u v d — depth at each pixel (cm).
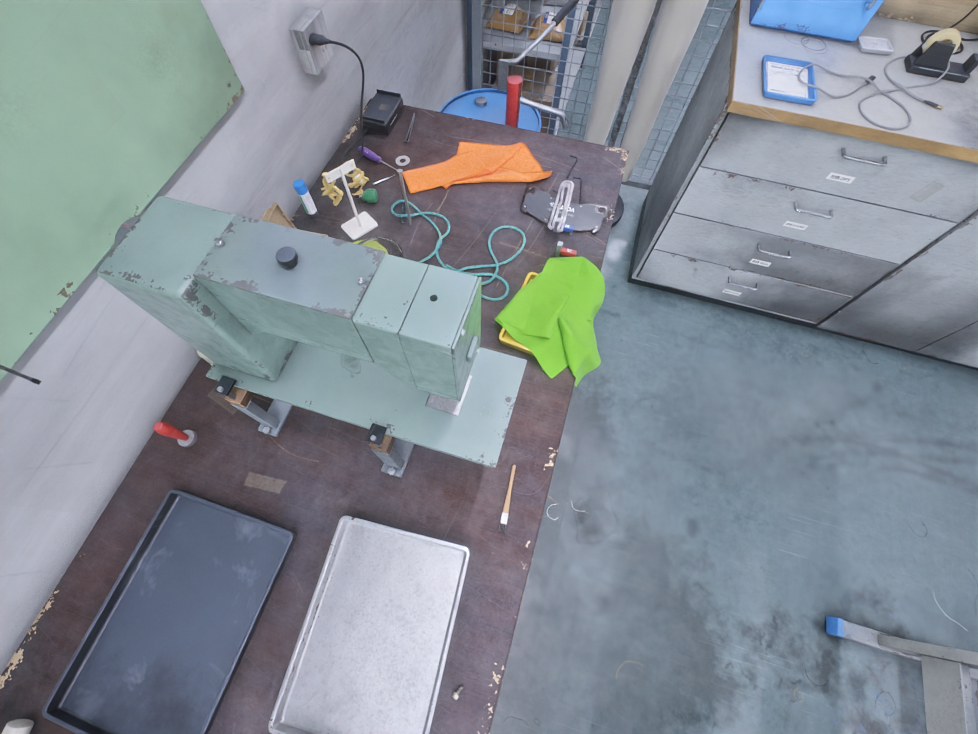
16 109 47.1
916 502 153.3
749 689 130.5
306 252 44.2
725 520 151.4
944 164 108.6
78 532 71.0
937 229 124.1
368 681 61.8
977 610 138.6
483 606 66.2
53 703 59.7
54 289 56.1
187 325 50.4
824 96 109.8
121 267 44.0
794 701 129.1
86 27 51.2
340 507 72.5
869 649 134.5
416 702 60.8
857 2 111.1
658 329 184.2
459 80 187.8
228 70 72.4
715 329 184.0
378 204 101.3
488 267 93.3
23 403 57.8
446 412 61.6
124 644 63.8
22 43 46.0
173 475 74.9
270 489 73.8
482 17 165.0
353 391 63.0
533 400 80.4
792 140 115.4
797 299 165.4
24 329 54.0
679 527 150.5
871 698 129.1
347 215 100.0
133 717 60.1
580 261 88.5
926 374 174.5
